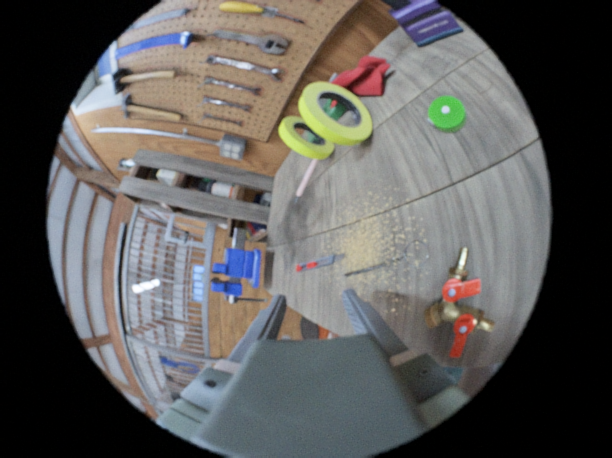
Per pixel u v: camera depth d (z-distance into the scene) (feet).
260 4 0.279
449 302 0.213
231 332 3.644
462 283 0.175
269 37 0.584
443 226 0.327
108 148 1.190
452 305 0.203
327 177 1.029
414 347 0.268
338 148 0.958
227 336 3.529
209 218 2.628
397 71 0.477
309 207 1.191
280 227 1.761
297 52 0.755
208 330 3.321
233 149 1.835
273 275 1.672
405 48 0.369
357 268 0.631
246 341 0.194
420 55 0.300
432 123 0.340
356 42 0.627
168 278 11.073
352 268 0.659
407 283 0.398
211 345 3.144
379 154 0.626
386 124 0.589
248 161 2.353
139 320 5.572
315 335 3.170
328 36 0.582
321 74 1.004
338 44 0.682
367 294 0.540
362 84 0.653
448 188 0.322
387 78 0.555
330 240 0.863
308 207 1.207
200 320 11.055
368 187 0.670
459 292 0.171
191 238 13.799
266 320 0.273
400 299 0.401
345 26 0.495
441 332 0.216
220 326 3.569
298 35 0.597
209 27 0.373
